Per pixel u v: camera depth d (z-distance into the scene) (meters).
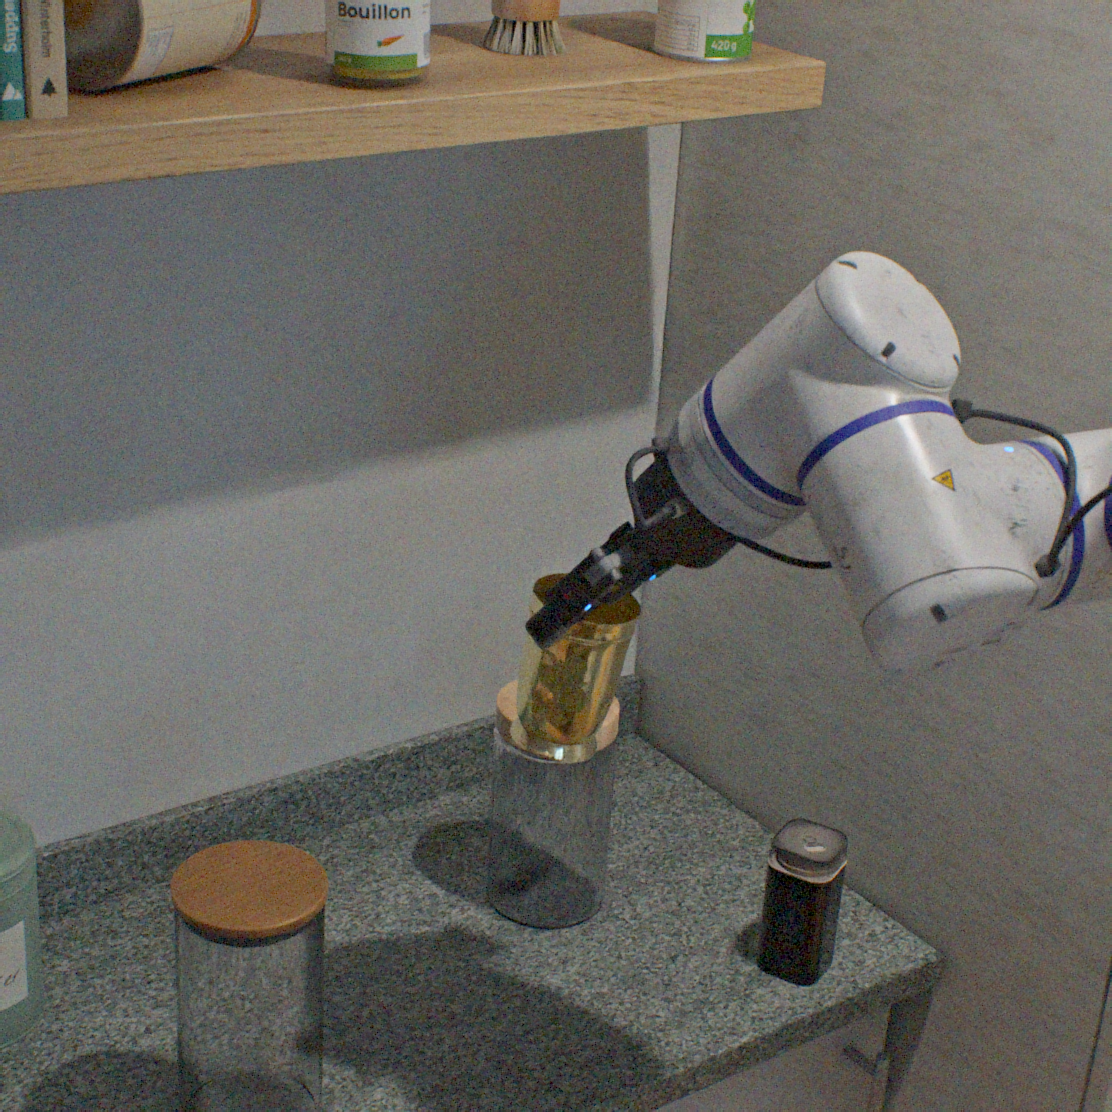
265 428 1.584
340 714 1.740
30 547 1.501
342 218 1.553
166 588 1.586
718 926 1.665
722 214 1.694
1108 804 1.472
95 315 1.461
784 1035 1.557
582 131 1.377
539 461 1.764
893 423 1.127
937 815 1.625
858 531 1.118
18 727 1.554
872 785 1.683
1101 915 1.500
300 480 1.622
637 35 1.538
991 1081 1.636
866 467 1.122
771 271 1.658
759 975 1.607
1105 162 1.359
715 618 1.813
